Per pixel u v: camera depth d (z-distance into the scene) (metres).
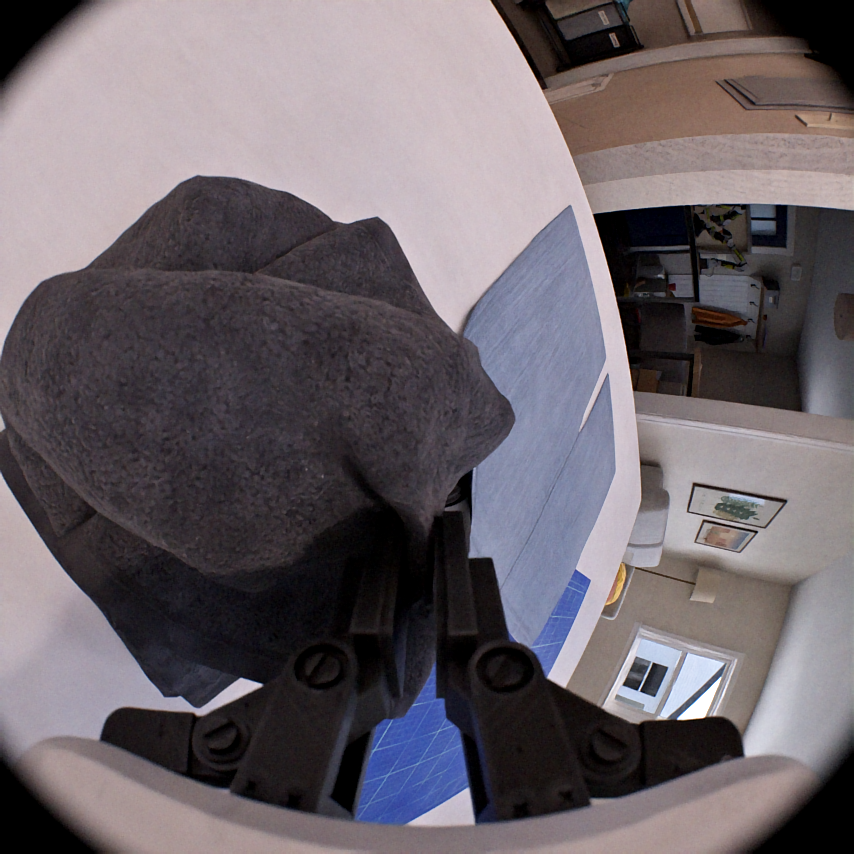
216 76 0.082
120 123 0.065
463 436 0.085
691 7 0.854
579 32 1.560
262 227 0.089
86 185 0.065
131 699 0.087
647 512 1.724
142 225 0.064
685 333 3.120
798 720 0.888
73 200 0.063
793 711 1.008
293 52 0.100
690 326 4.002
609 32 1.438
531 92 0.251
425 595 0.080
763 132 0.230
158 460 0.060
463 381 0.081
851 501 0.935
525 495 0.299
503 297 0.237
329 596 0.107
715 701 1.975
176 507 0.064
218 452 0.070
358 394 0.066
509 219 0.238
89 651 0.078
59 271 0.067
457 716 0.050
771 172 0.266
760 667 1.831
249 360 0.063
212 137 0.092
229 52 0.081
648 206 0.457
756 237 2.421
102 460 0.053
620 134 0.425
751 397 3.345
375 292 0.120
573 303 0.334
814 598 1.479
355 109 0.132
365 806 0.206
